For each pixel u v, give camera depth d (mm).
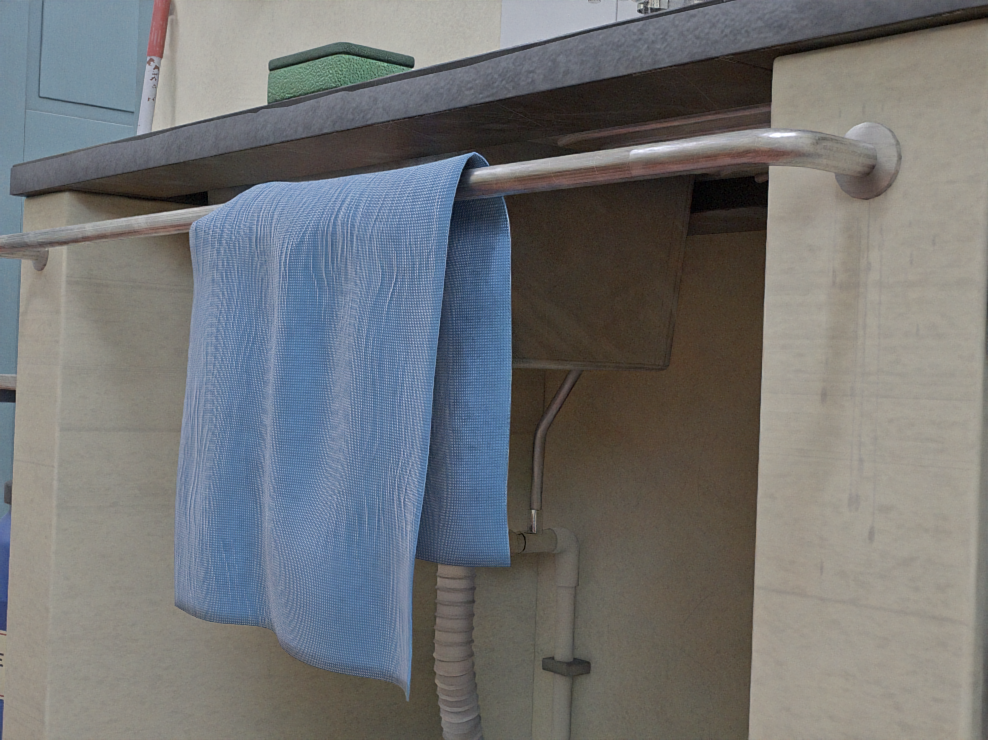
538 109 833
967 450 591
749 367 1436
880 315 626
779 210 670
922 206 611
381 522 778
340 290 818
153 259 1350
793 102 666
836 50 649
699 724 1470
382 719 1527
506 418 765
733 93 767
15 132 3379
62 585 1299
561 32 1658
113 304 1325
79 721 1311
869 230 632
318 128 951
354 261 801
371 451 781
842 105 645
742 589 1433
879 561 622
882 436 623
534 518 1558
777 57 677
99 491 1320
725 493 1455
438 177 756
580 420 1622
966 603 589
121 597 1335
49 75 3436
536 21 1692
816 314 652
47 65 3432
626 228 1190
